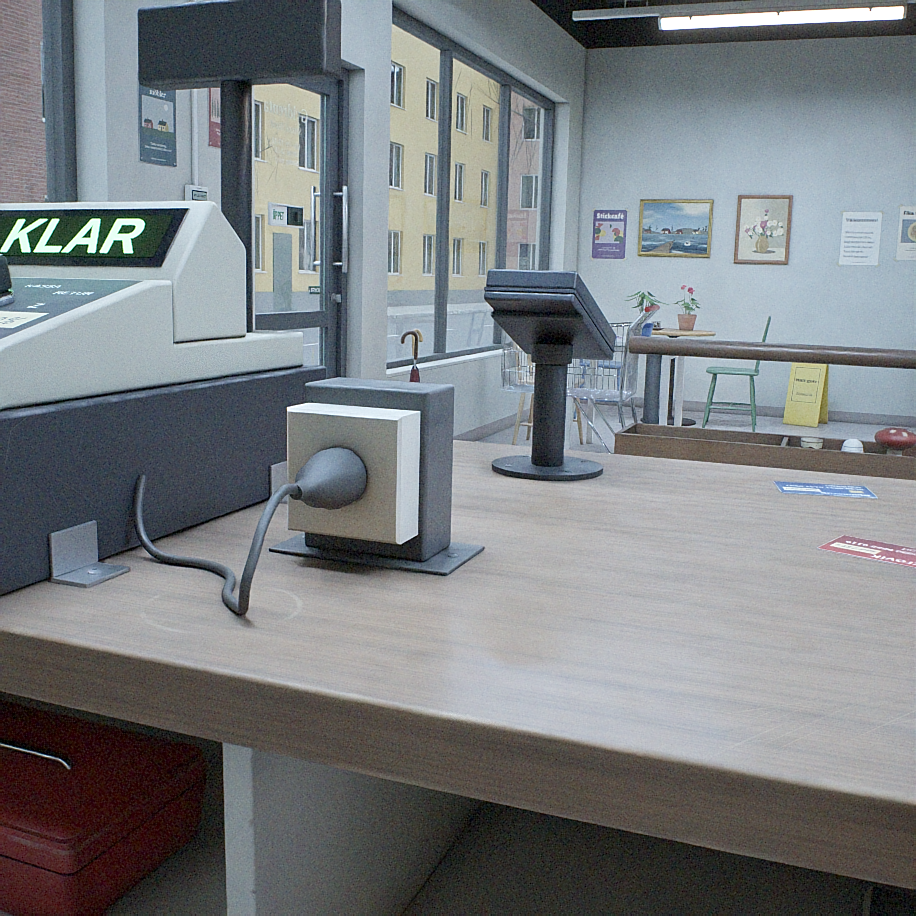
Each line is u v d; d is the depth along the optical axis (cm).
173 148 363.1
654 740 41.9
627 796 41.5
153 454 68.9
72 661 51.4
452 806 80.2
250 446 80.3
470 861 78.5
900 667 50.5
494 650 51.7
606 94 867.8
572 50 830.0
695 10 651.3
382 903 68.4
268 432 82.6
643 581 64.2
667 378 609.7
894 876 38.0
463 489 90.5
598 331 98.0
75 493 62.1
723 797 40.0
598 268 894.2
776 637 54.5
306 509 64.9
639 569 66.8
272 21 79.5
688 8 652.6
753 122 828.4
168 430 70.3
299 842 56.3
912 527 80.3
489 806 86.9
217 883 77.9
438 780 44.6
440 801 77.5
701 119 842.9
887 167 797.2
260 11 79.8
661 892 74.9
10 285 66.7
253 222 416.5
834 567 68.3
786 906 73.4
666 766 40.7
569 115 838.0
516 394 769.2
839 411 839.5
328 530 64.6
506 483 93.6
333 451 61.8
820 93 806.4
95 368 64.5
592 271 896.6
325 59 78.8
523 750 42.9
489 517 80.2
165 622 54.4
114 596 58.4
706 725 43.4
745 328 856.7
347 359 523.3
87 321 63.4
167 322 71.0
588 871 77.5
